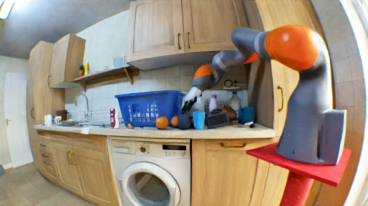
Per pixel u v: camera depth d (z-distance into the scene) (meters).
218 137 0.697
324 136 0.236
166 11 0.983
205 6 0.898
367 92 0.220
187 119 0.773
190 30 0.954
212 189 0.765
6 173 1.156
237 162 0.716
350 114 0.367
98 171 0.987
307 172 0.218
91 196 1.064
